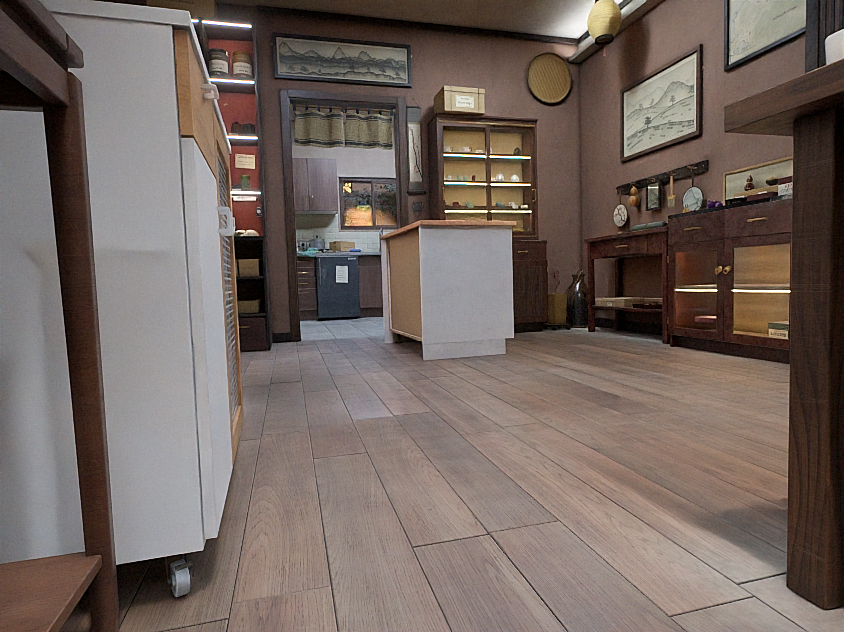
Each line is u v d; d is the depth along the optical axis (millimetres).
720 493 1110
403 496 1146
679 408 1817
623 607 740
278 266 4264
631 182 4205
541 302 4441
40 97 586
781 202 2532
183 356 760
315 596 789
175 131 741
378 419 1796
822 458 710
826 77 633
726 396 1968
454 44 4555
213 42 4027
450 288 3118
